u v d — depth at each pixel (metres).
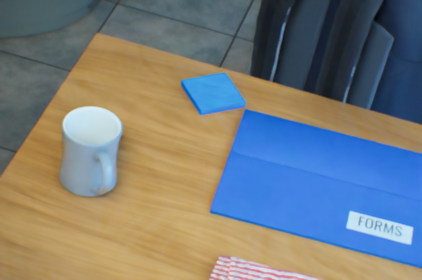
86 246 1.529
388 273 1.566
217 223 1.594
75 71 1.804
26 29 3.091
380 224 1.628
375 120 1.812
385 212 1.649
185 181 1.649
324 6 1.917
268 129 1.751
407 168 1.726
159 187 1.632
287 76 2.048
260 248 1.569
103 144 1.539
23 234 1.530
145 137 1.709
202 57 3.143
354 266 1.567
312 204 1.641
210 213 1.607
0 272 1.475
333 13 1.914
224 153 1.706
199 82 1.808
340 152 1.733
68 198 1.592
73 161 1.564
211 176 1.664
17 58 3.032
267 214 1.613
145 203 1.605
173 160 1.679
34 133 1.683
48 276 1.481
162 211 1.597
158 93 1.790
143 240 1.551
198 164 1.680
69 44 3.107
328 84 1.850
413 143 1.782
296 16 1.986
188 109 1.771
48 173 1.624
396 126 1.808
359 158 1.729
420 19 1.785
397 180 1.703
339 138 1.758
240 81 1.841
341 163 1.715
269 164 1.693
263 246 1.573
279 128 1.756
